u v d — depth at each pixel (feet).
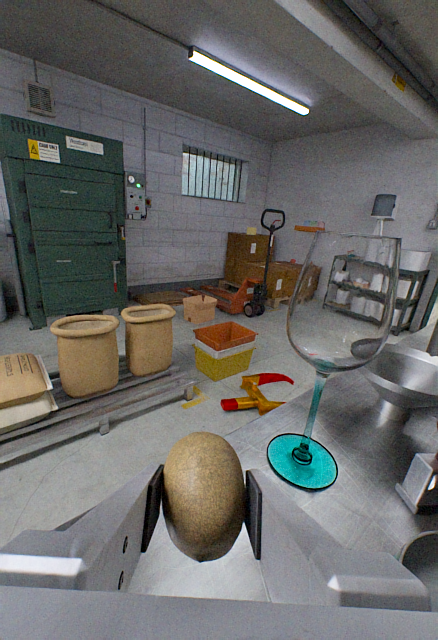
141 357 5.620
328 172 12.767
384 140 10.891
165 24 6.202
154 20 6.102
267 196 15.593
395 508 0.852
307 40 5.163
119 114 10.002
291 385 6.783
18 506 3.603
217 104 10.390
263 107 10.316
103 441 4.711
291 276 12.679
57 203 7.891
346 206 12.400
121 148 8.511
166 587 0.629
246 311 11.226
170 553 0.693
